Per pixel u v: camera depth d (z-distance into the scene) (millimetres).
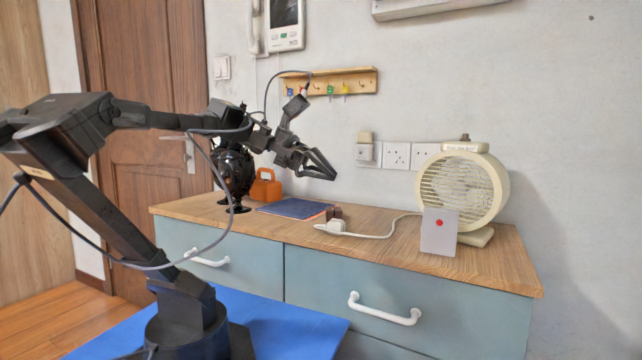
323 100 974
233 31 1099
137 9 1330
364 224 762
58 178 272
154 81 1351
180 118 404
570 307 747
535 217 753
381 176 922
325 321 599
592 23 650
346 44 910
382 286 596
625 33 629
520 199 762
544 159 726
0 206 273
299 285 693
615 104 653
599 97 663
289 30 966
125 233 341
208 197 1037
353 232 702
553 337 774
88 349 516
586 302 731
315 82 962
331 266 644
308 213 826
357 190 967
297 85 994
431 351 569
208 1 1132
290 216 798
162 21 1269
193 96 1246
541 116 716
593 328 732
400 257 567
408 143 861
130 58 1405
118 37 1423
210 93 1199
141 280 1647
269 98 1071
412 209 893
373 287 605
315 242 645
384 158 900
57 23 1645
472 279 507
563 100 692
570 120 692
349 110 938
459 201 682
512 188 766
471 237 626
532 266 536
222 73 1140
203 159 1254
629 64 633
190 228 844
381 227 740
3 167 1638
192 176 1324
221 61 1128
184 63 1241
